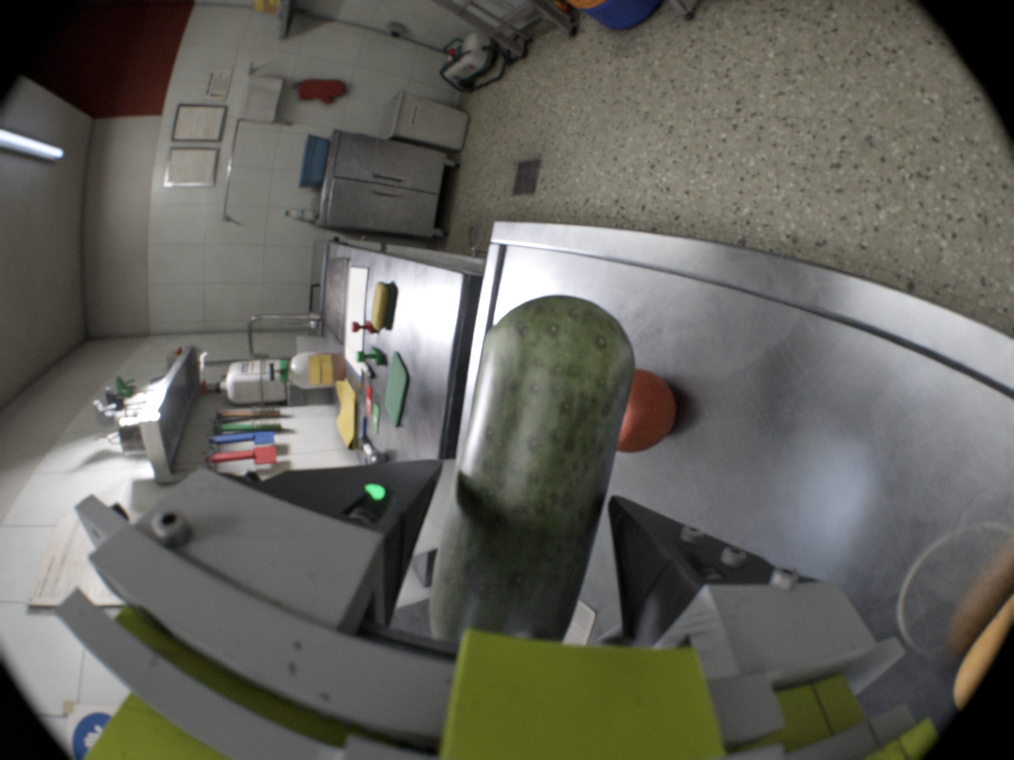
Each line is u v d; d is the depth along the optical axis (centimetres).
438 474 11.5
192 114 132.5
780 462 18.9
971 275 34.9
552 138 147.9
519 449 10.2
